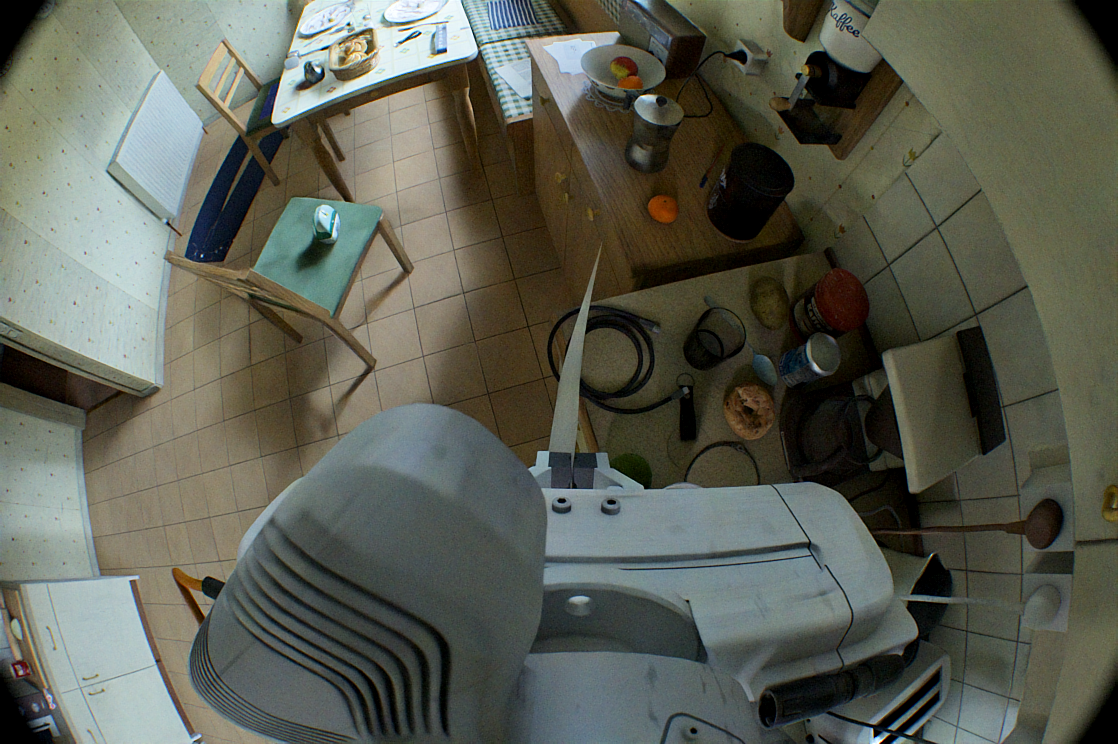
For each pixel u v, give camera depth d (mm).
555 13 1587
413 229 1776
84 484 1401
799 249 894
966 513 500
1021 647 293
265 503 1484
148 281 1533
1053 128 92
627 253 810
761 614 87
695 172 866
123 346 1298
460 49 1114
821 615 83
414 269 1730
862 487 673
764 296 688
